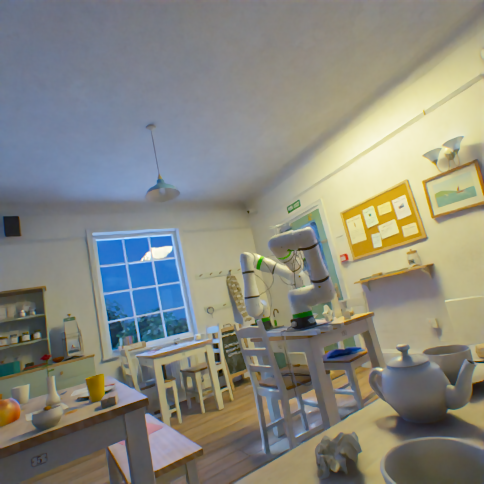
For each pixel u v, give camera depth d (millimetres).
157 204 4677
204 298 4719
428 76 2819
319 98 3063
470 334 2665
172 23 1956
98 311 3923
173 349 3267
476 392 550
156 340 4315
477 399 523
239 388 4131
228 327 4459
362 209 3532
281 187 4706
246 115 3068
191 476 1343
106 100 2456
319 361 1969
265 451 2142
